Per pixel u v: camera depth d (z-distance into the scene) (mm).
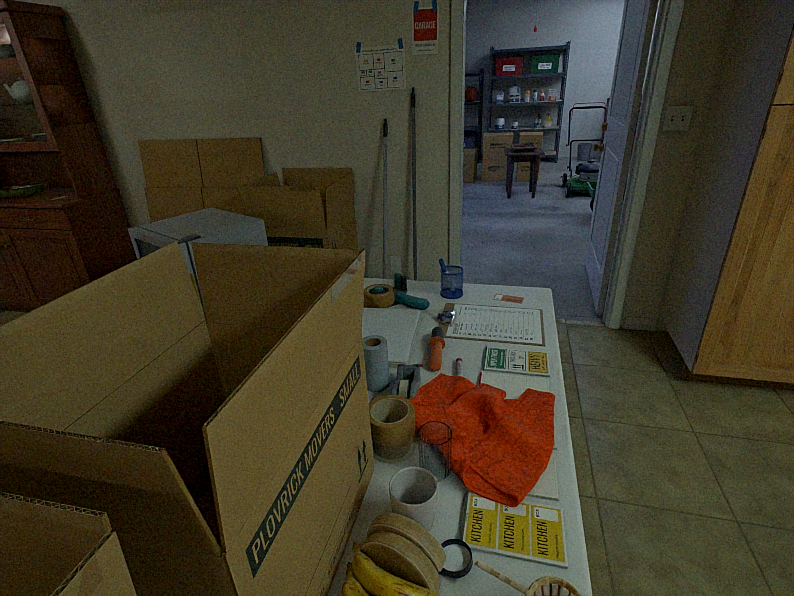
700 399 2174
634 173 2407
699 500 1676
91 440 357
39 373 564
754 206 1817
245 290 805
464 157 6597
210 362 877
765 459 1832
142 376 713
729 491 1705
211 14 2586
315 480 622
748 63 1858
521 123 8145
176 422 796
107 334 655
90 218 3053
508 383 1143
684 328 2317
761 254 1888
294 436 546
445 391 1129
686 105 2221
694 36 2099
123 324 681
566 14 7293
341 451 718
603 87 7601
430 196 2732
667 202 2428
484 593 693
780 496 1676
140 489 385
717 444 1915
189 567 449
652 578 1431
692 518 1611
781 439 1924
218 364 895
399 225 2863
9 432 384
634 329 2771
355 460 794
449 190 2688
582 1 7171
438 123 2539
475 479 872
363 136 2674
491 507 819
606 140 3186
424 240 2865
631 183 2453
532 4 7346
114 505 417
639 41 2352
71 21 2811
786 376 2082
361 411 808
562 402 1079
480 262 3884
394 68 2470
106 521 297
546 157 8289
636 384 2298
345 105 2622
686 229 2383
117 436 675
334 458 689
